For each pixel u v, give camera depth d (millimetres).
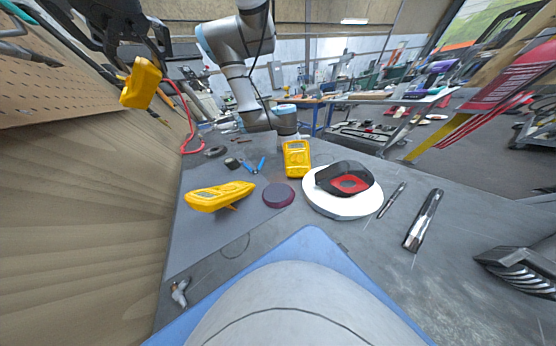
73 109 250
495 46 3841
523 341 106
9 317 98
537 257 130
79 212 172
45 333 105
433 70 739
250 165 412
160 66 241
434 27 5824
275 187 279
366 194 204
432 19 5360
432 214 191
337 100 1291
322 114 3388
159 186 341
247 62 2924
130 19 166
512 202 197
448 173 1101
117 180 250
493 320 116
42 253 128
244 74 290
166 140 593
